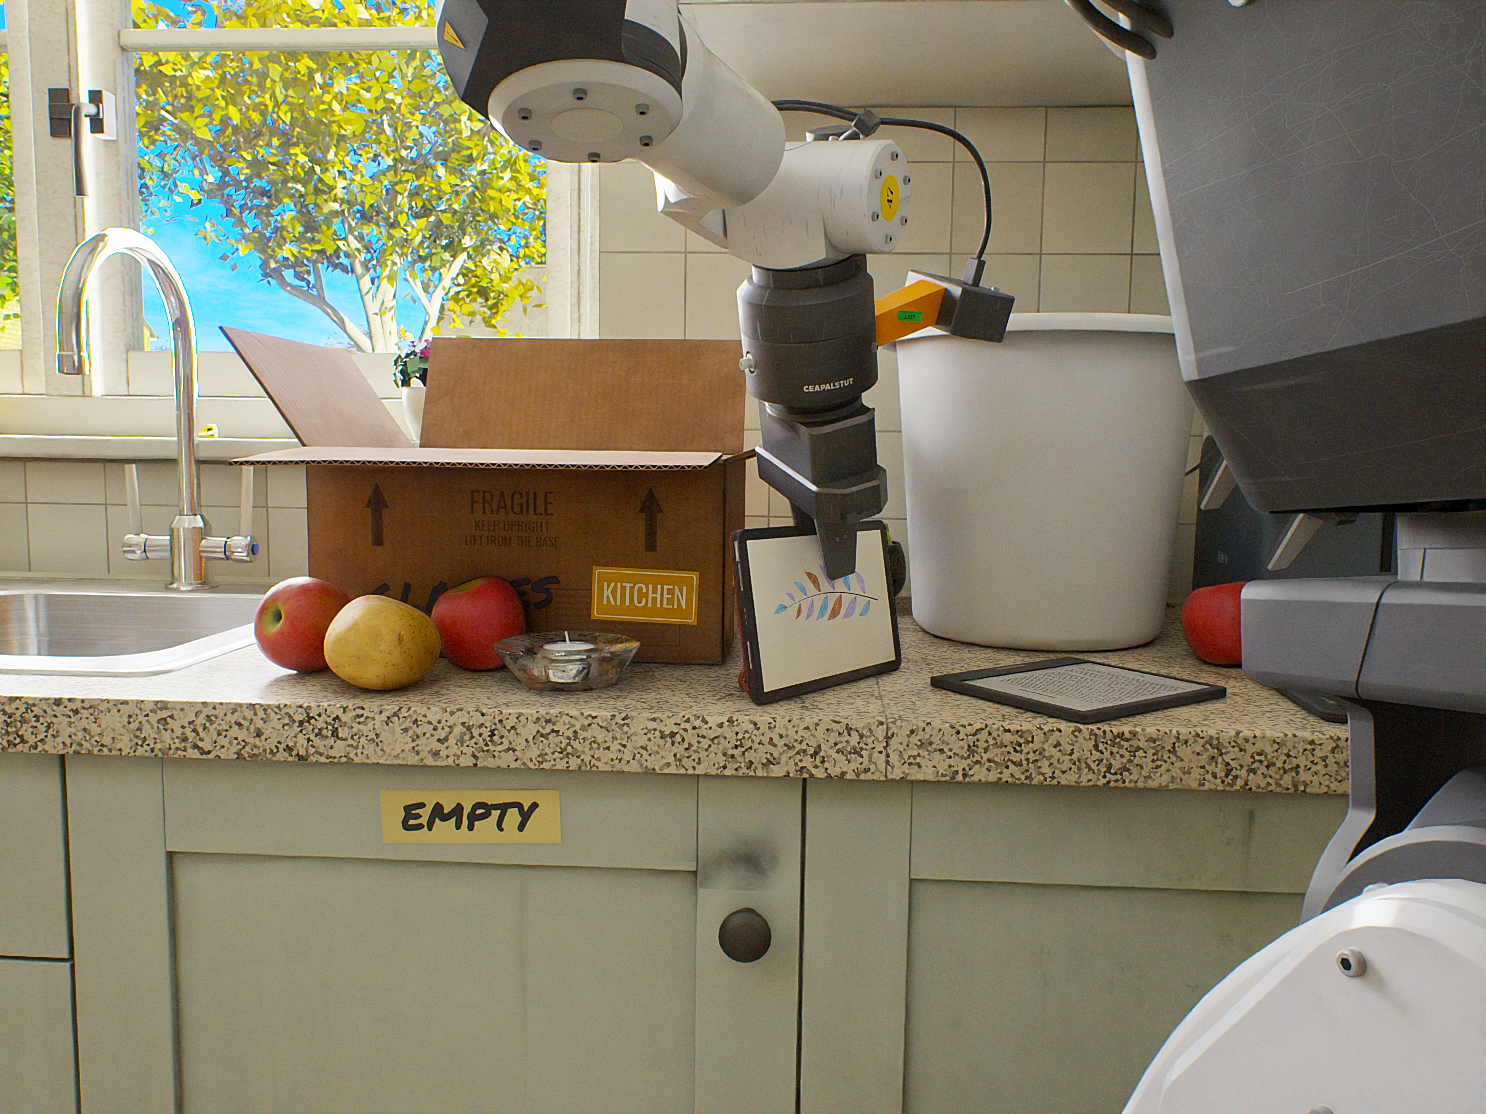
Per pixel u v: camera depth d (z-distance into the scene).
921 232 1.262
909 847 0.725
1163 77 0.273
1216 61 0.257
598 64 0.416
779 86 1.188
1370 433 0.250
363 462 0.750
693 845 0.734
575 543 0.866
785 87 1.191
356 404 1.038
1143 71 0.278
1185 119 0.269
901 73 1.142
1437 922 0.239
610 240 1.284
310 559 0.881
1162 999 0.733
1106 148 1.241
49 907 0.767
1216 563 1.045
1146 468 0.925
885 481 0.750
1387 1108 0.248
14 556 1.366
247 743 0.725
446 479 0.868
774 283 0.695
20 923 0.769
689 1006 0.753
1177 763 0.689
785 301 0.686
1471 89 0.207
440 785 0.741
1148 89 0.278
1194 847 0.714
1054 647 0.943
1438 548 0.273
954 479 0.956
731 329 1.286
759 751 0.705
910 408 1.001
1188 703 0.756
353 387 1.059
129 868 0.760
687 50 0.517
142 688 0.759
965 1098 0.748
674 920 0.748
